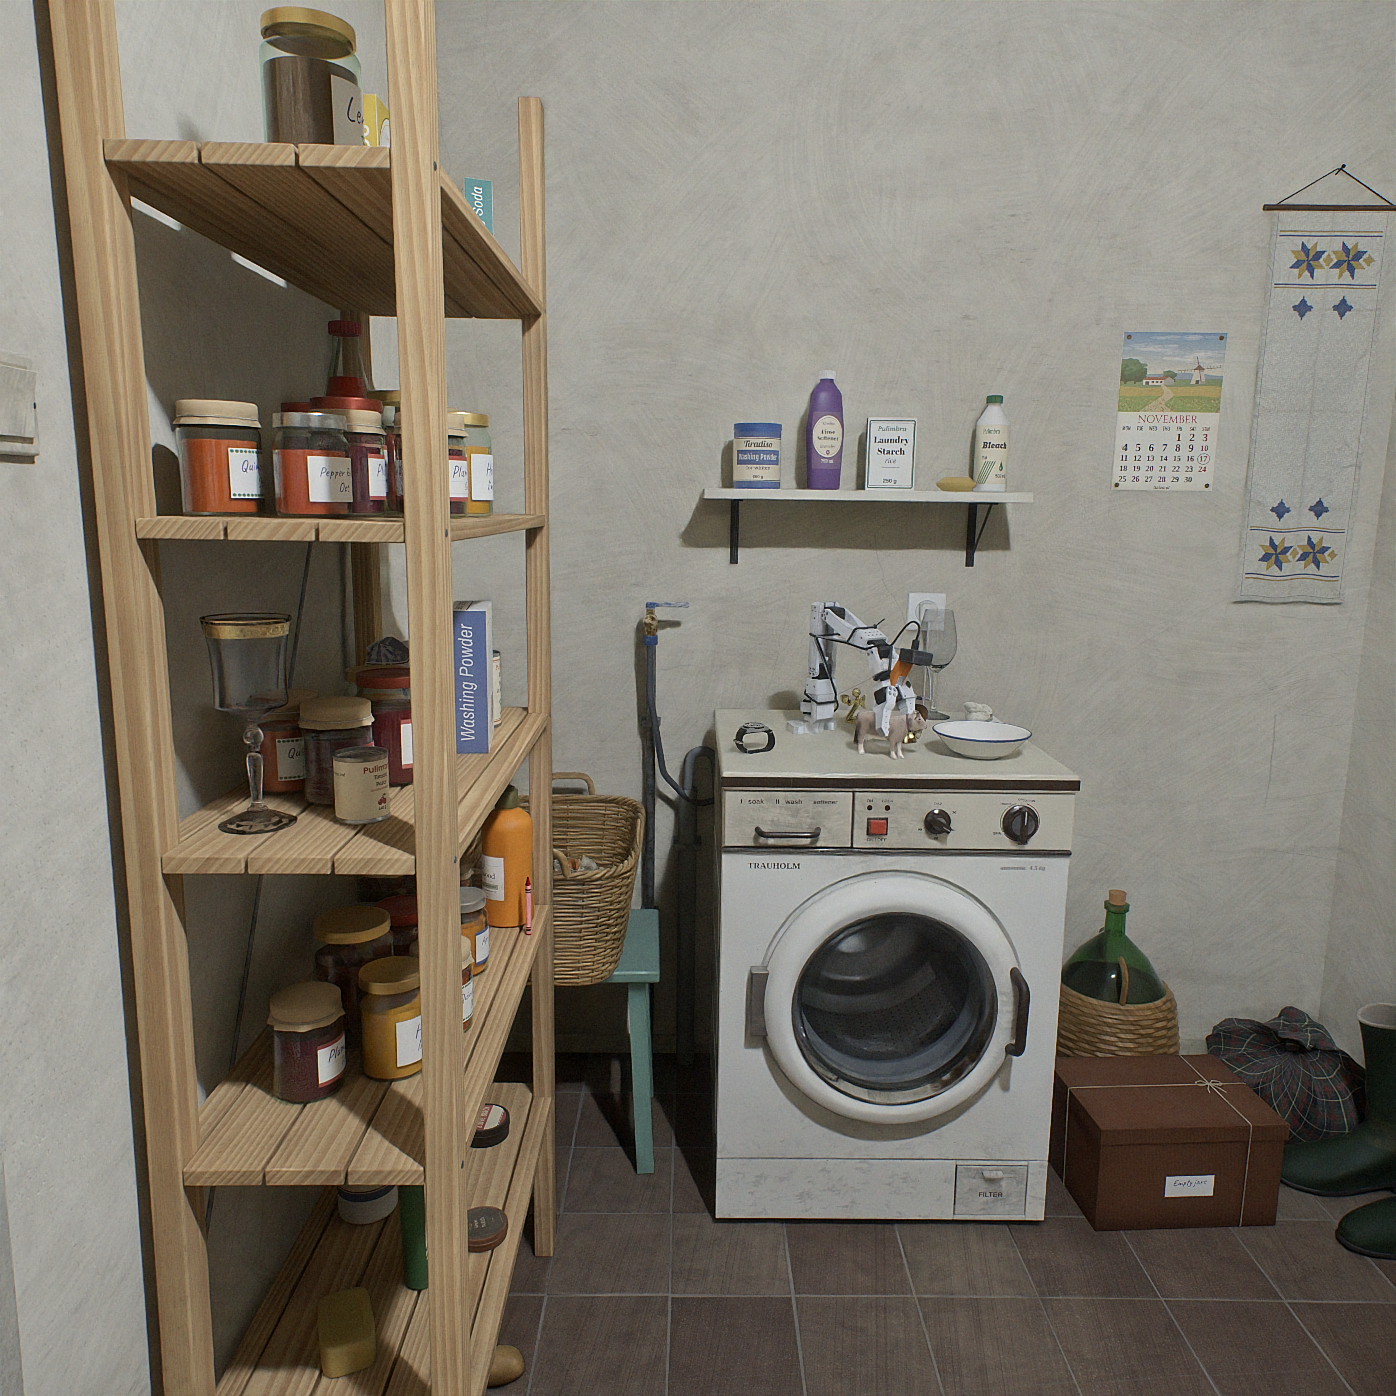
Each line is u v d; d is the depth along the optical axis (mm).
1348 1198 2065
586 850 2368
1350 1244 1914
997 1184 1937
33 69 892
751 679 2410
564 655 2395
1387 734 2327
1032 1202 1945
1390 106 2223
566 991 2533
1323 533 2358
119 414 933
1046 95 2209
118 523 948
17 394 844
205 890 1215
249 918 1338
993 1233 1943
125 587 958
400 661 1428
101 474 941
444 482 968
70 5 878
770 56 2190
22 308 877
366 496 1129
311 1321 1318
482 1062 1261
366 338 1619
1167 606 2394
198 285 1184
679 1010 2480
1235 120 2223
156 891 1007
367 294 1459
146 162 901
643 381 2295
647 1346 1675
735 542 2301
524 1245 1894
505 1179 1592
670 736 2430
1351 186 2248
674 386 2298
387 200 997
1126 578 2382
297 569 1486
